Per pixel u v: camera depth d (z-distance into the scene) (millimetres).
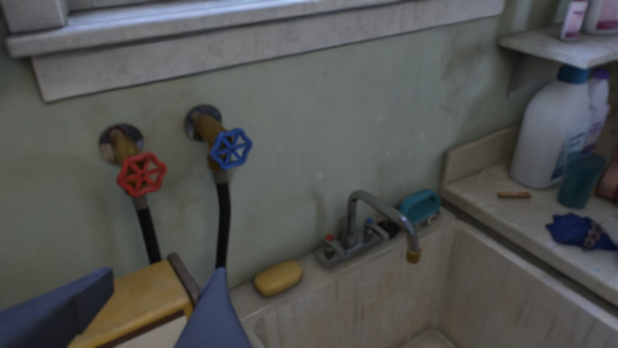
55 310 148
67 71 545
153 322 529
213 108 680
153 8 613
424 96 946
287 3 648
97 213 659
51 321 145
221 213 715
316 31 715
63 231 643
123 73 582
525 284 924
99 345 501
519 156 1090
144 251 733
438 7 839
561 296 862
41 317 141
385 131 927
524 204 1039
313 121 809
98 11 598
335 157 880
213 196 760
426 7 822
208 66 641
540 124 1021
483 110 1088
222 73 671
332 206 938
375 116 891
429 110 975
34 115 557
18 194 588
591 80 1130
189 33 606
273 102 744
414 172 1044
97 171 632
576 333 855
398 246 977
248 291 864
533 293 913
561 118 995
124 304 539
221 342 122
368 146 918
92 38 528
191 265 800
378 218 1046
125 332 514
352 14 739
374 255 951
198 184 733
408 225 761
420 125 981
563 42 948
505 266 954
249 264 879
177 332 551
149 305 537
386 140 941
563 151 1049
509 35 995
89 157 617
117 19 562
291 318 863
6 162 563
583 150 1190
